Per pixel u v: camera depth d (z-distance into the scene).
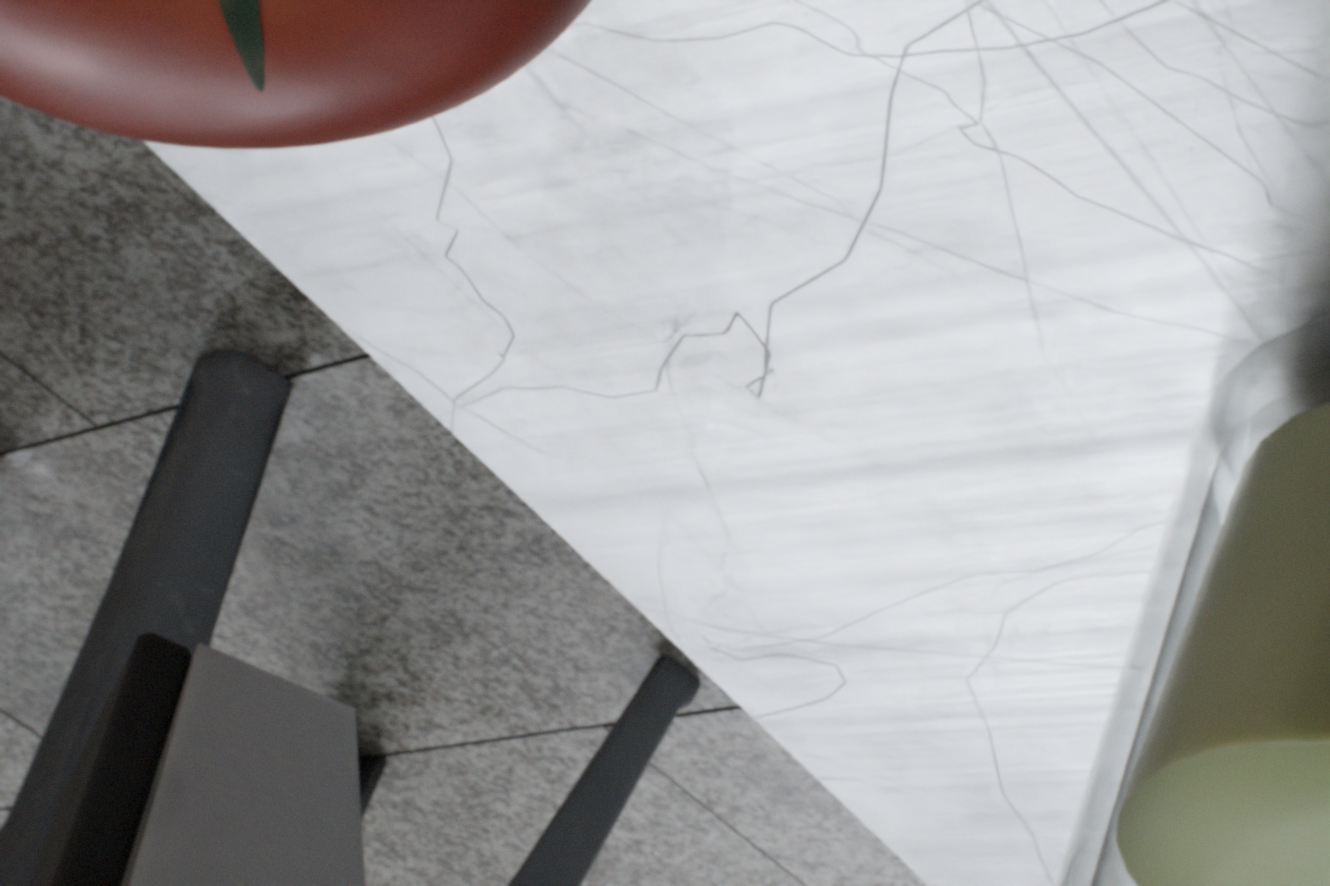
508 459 0.364
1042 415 0.321
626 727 1.559
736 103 0.293
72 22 0.211
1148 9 0.265
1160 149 0.280
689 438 0.347
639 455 0.353
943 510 0.343
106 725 0.106
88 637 1.426
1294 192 0.279
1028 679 0.369
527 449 0.360
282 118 0.219
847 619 0.370
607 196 0.312
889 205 0.299
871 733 0.393
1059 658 0.363
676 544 0.368
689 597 0.378
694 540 0.366
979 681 0.373
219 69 0.214
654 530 0.367
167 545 1.419
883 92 0.285
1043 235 0.296
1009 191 0.292
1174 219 0.288
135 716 0.106
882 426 0.332
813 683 0.387
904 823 0.412
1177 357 0.306
